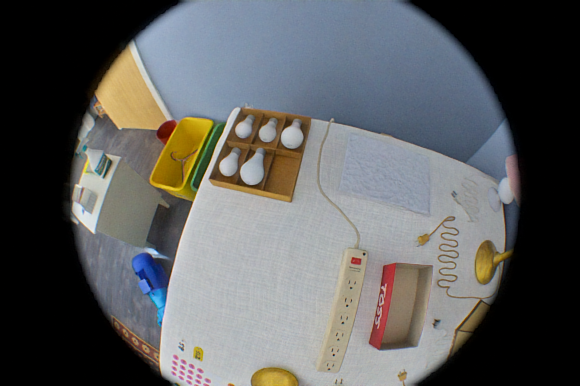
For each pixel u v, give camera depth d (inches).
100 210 26.63
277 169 22.43
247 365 15.21
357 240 19.19
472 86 23.57
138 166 58.38
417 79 28.66
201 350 15.42
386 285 16.89
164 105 48.62
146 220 42.97
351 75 32.80
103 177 27.93
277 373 14.78
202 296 17.72
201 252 19.31
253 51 31.79
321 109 42.61
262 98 43.03
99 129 67.13
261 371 14.43
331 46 28.26
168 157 49.94
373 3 18.44
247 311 17.40
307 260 19.26
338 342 15.10
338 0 19.72
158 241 49.72
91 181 28.60
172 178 53.31
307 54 30.80
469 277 17.85
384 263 19.06
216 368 14.79
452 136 37.01
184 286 17.92
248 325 16.88
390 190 21.11
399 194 20.96
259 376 14.40
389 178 21.63
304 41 28.40
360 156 22.56
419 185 21.39
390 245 19.71
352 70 31.74
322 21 24.10
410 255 19.27
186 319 16.66
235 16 24.64
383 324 14.74
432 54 22.69
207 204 21.08
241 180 21.95
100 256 46.30
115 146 62.16
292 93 40.16
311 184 22.04
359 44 26.48
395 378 13.96
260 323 17.00
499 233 19.61
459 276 18.04
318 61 31.73
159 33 26.14
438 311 16.76
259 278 18.59
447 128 35.71
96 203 26.90
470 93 25.21
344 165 22.11
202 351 15.38
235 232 20.14
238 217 20.70
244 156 23.01
